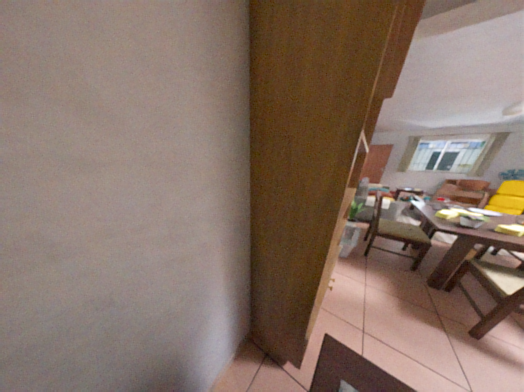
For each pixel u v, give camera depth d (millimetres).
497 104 2333
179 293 375
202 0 253
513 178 3521
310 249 431
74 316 226
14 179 159
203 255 407
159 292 329
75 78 173
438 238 2010
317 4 259
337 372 280
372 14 227
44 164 171
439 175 4407
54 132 171
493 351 814
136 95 218
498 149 3622
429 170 4519
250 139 430
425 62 1405
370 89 254
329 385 264
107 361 280
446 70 1517
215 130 337
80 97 179
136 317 303
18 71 146
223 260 483
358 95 265
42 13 148
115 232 240
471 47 1208
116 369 297
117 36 190
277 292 588
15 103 149
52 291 201
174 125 268
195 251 381
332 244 773
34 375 208
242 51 340
